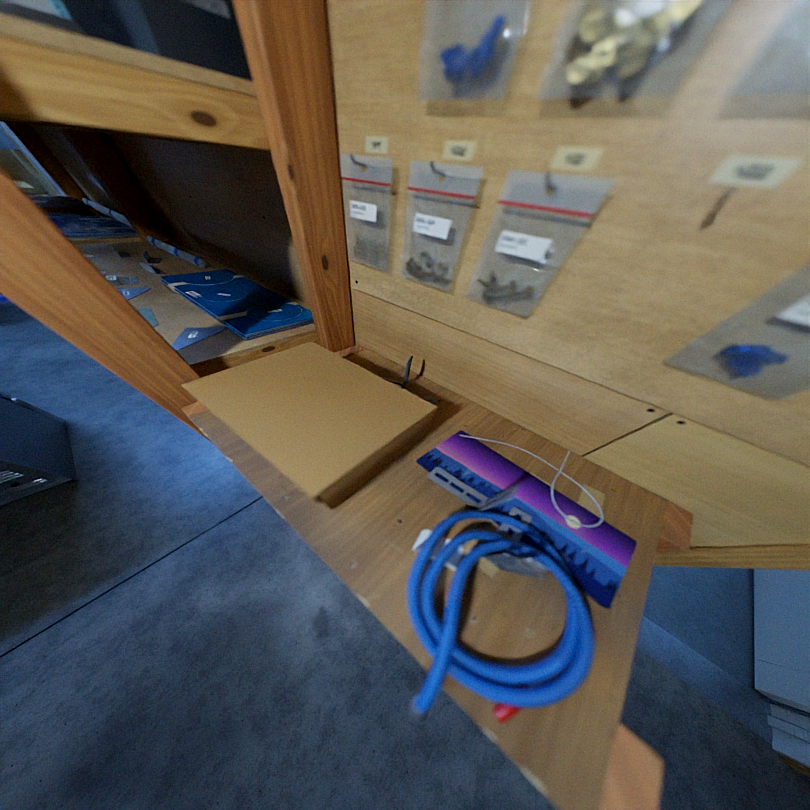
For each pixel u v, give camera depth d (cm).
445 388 56.6
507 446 45.7
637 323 27.3
